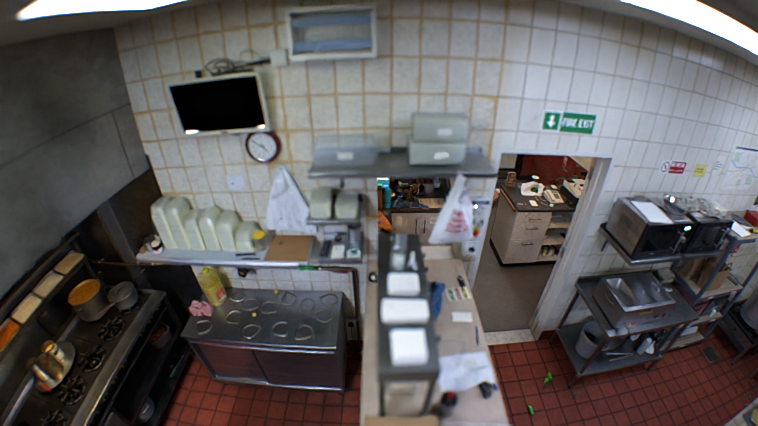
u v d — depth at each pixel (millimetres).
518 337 2928
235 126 1660
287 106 1698
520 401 2344
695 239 1679
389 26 1469
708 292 2025
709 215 1651
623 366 2229
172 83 1468
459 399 1358
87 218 2000
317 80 1622
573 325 2698
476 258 2275
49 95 1039
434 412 1309
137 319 2031
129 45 1456
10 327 1307
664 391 2133
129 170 1686
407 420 1126
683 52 1393
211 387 2474
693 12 593
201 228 1918
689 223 1606
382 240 1740
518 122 1727
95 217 1993
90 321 1922
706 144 1709
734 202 1974
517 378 2541
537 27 1433
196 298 2587
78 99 1228
